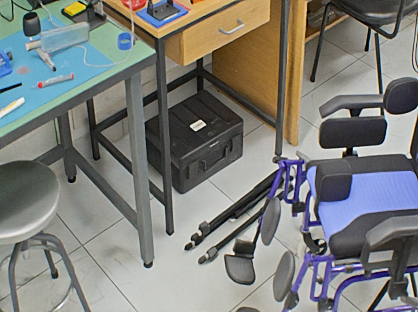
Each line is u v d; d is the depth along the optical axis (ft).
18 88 5.758
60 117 8.210
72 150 8.429
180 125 8.777
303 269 5.803
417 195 6.262
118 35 6.276
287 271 6.043
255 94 9.567
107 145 8.631
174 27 6.661
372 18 8.982
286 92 8.986
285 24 8.061
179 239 8.004
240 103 9.401
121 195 8.604
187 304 7.262
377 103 6.683
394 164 6.597
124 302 7.290
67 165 8.612
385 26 11.886
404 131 9.512
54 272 7.481
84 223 8.227
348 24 11.928
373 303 6.300
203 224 7.623
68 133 8.404
